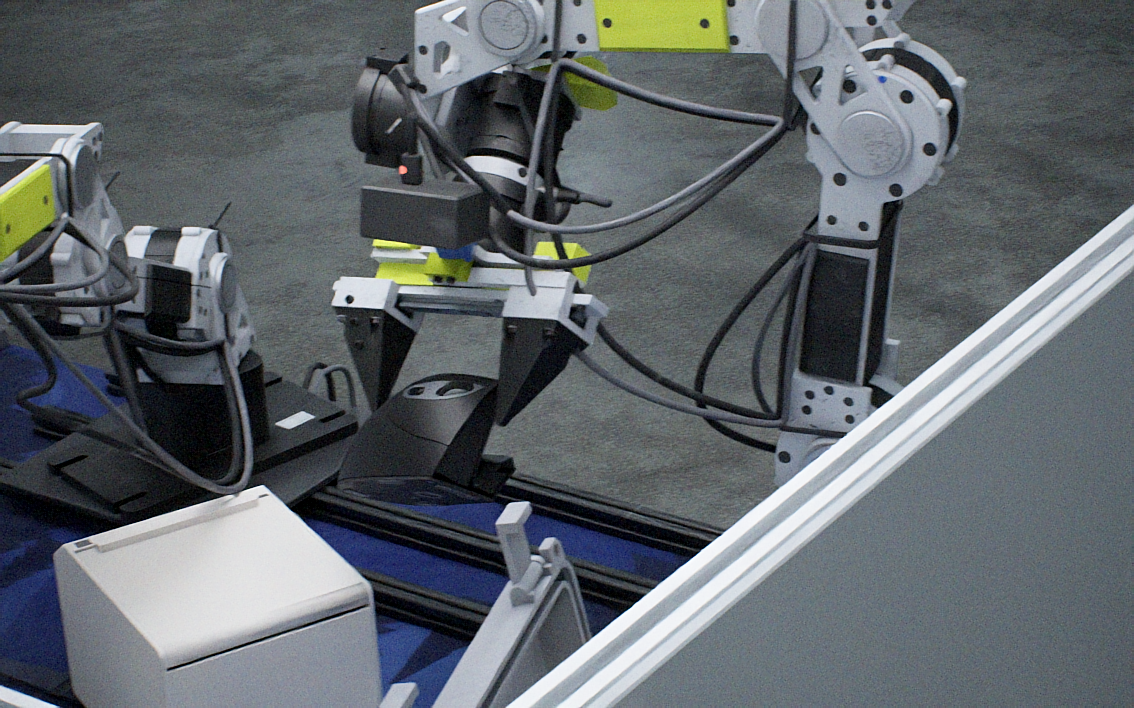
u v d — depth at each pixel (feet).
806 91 5.792
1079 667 3.621
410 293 6.127
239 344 7.333
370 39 17.796
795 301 5.972
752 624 2.909
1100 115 15.922
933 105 5.754
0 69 17.732
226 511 6.441
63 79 17.499
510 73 6.105
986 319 13.703
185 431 7.268
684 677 2.818
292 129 16.507
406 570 7.035
